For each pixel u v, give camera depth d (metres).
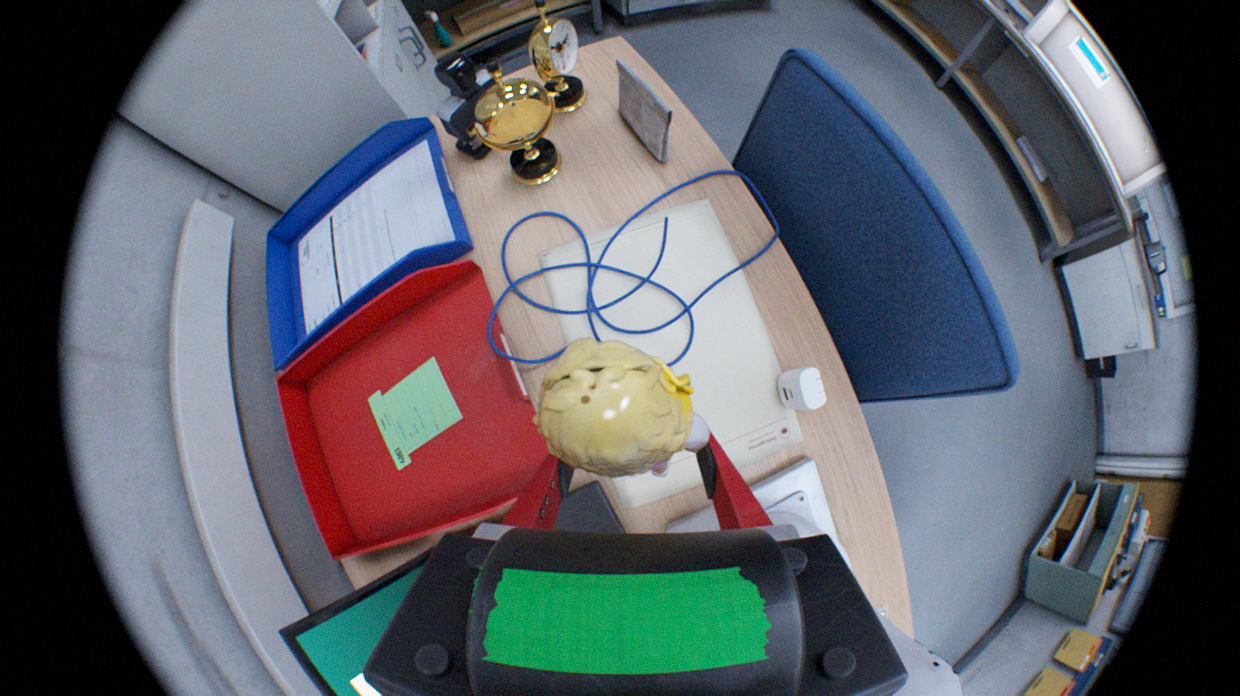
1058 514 0.826
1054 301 1.049
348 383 0.371
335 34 0.229
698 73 1.224
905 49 1.258
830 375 0.355
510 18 1.061
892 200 0.252
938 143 1.167
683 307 0.368
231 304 0.308
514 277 0.378
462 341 0.369
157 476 0.105
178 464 0.148
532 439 0.356
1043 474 0.954
